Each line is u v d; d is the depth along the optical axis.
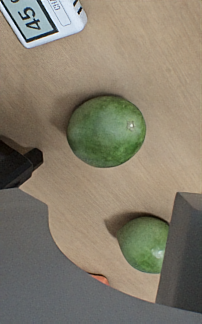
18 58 0.316
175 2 0.257
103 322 0.067
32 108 0.350
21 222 0.100
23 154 0.375
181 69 0.291
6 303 0.069
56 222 0.466
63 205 0.440
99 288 0.075
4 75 0.331
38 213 0.108
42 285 0.075
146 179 0.381
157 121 0.330
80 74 0.314
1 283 0.074
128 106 0.294
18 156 0.359
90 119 0.291
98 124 0.288
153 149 0.352
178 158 0.353
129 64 0.298
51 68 0.316
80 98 0.331
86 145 0.295
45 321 0.066
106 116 0.288
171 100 0.312
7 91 0.343
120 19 0.274
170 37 0.275
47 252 0.085
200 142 0.335
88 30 0.285
